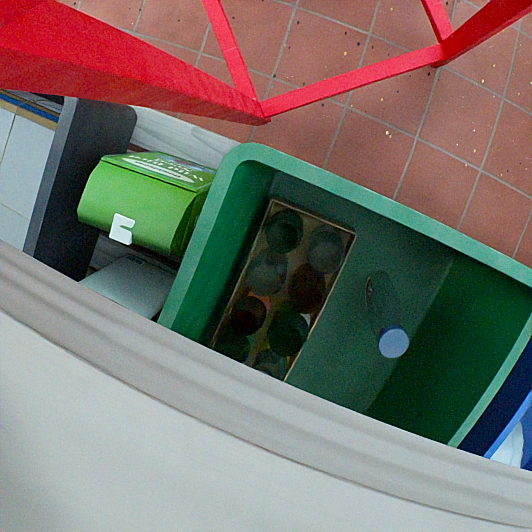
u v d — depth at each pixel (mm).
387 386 677
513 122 657
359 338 707
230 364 105
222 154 769
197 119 903
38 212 574
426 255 650
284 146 845
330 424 90
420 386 558
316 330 736
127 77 224
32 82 181
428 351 588
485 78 671
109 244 870
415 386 574
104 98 253
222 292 765
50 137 750
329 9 775
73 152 616
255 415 88
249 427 83
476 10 656
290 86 826
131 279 738
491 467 78
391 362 687
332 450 81
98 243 879
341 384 726
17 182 786
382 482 72
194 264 505
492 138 681
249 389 97
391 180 774
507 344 384
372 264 688
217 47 868
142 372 92
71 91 216
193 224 585
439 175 735
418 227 408
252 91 724
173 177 593
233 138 881
